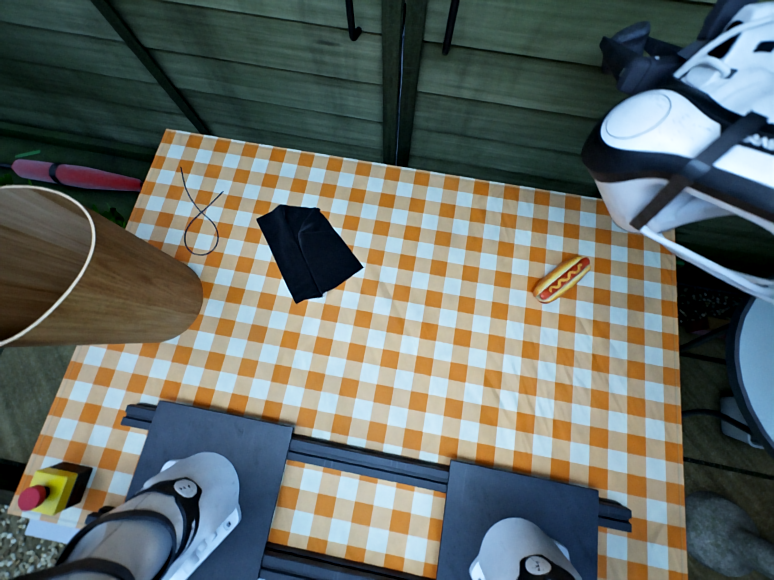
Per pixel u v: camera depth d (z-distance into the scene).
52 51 0.851
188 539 0.451
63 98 1.054
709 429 1.341
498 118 0.765
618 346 0.682
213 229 0.753
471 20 0.564
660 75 0.384
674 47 0.429
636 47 0.458
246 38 0.689
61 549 1.151
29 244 0.527
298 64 0.723
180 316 0.644
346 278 0.721
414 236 0.746
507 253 0.735
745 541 1.108
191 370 0.676
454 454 0.634
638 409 0.652
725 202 0.247
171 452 0.595
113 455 0.637
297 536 0.601
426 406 0.656
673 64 0.375
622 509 0.574
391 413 0.653
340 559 0.586
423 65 0.669
